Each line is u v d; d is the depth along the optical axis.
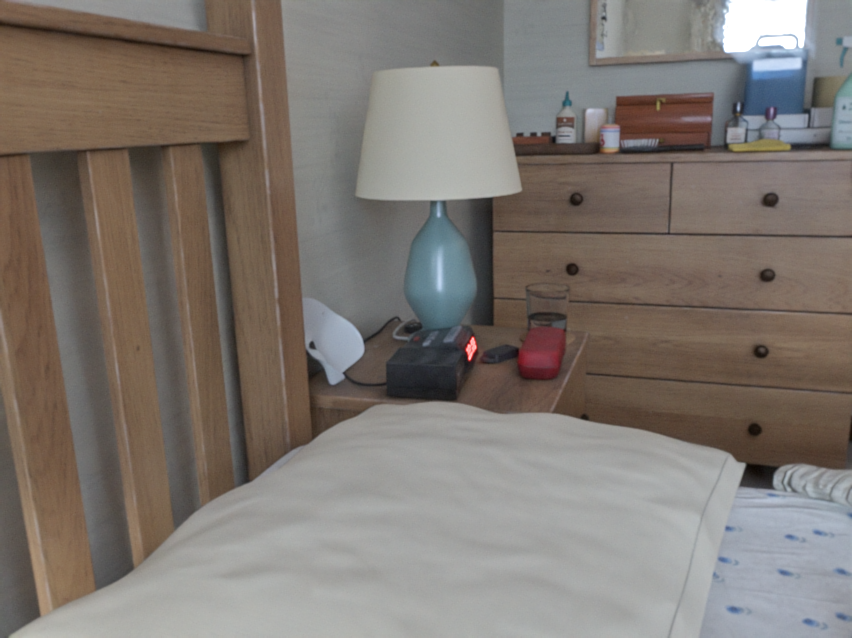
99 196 0.721
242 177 0.968
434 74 1.184
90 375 0.809
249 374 1.039
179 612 0.476
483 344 1.395
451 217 2.023
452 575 0.498
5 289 0.627
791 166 1.842
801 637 0.620
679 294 2.000
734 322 1.973
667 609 0.498
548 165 2.028
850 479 0.795
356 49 1.400
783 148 1.848
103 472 0.836
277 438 1.050
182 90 0.819
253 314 1.013
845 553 0.735
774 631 0.628
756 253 1.915
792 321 1.927
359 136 1.434
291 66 1.178
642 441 0.730
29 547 0.681
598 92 2.415
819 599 0.667
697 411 2.060
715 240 1.939
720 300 1.971
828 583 0.689
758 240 1.906
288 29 1.163
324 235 1.317
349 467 0.654
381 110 1.227
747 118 2.071
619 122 2.175
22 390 0.648
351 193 1.413
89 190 0.714
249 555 0.531
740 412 2.024
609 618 0.470
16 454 0.657
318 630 0.450
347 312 1.425
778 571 0.710
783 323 1.935
